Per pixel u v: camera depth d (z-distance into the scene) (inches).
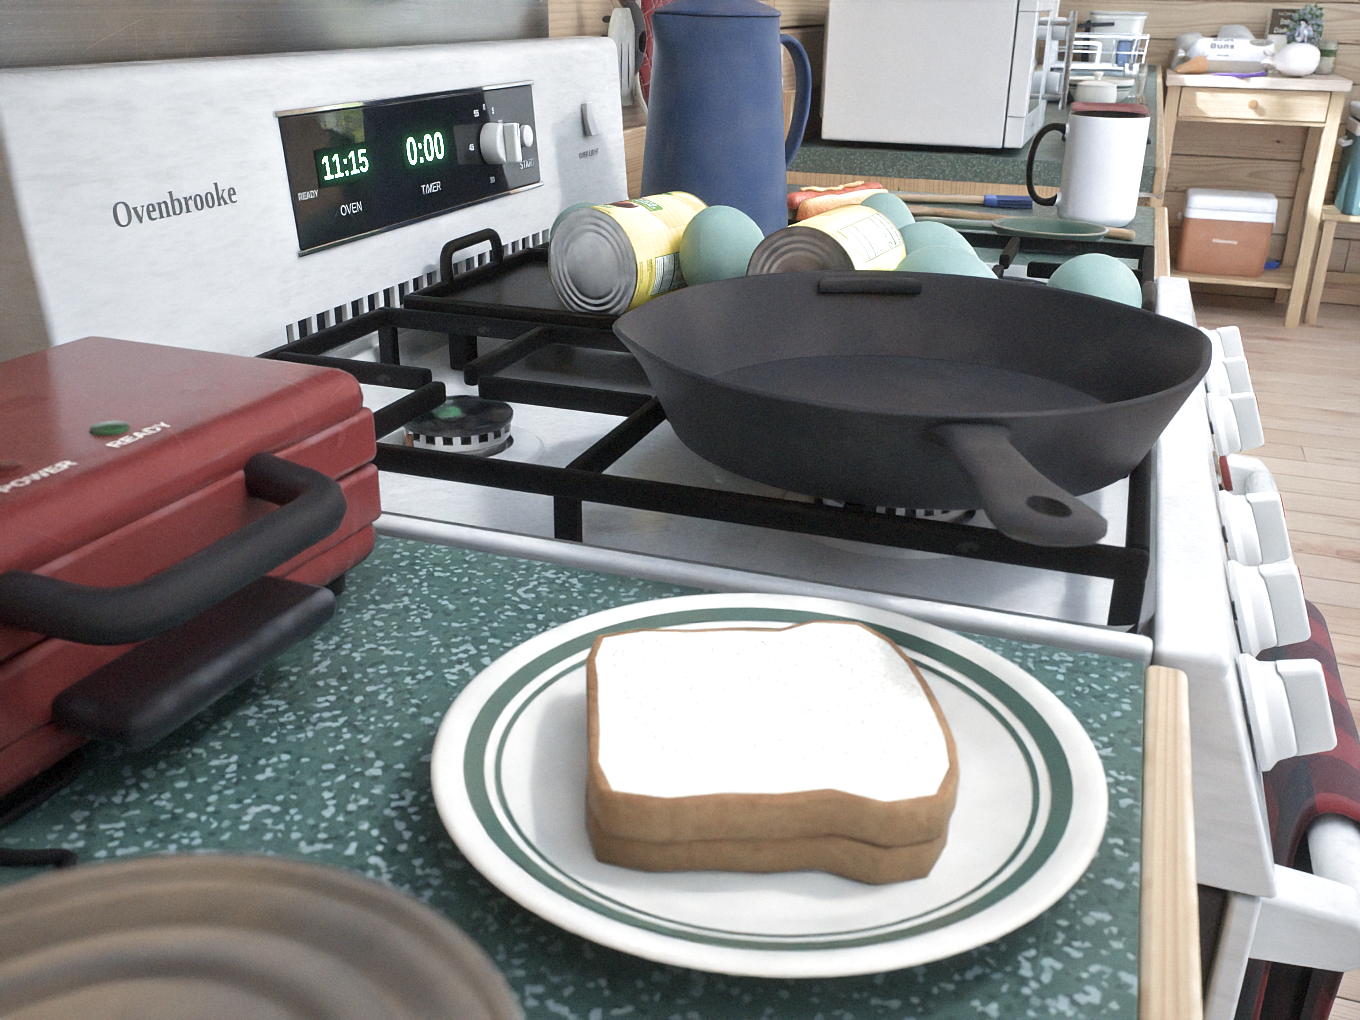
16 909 6.79
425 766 16.11
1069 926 13.50
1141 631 20.13
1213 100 180.97
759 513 21.22
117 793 15.47
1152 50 200.20
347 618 19.86
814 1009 12.34
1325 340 182.26
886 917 12.82
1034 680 16.65
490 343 37.51
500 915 13.53
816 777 13.56
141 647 15.99
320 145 31.42
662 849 13.52
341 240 32.49
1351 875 23.18
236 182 28.70
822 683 15.46
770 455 21.03
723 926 12.64
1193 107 182.14
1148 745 16.84
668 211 33.37
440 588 20.91
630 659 15.91
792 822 13.28
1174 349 24.45
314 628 17.37
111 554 15.42
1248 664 21.08
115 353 20.33
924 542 20.42
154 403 17.92
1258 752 20.70
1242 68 183.80
